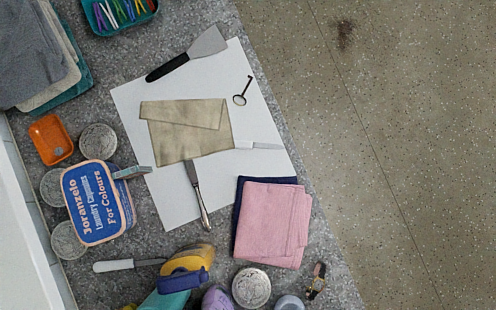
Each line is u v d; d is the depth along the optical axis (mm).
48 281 341
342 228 1734
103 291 831
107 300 829
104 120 857
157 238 838
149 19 855
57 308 337
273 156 847
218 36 858
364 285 1716
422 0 1808
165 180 845
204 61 864
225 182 844
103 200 745
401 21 1801
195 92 859
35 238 348
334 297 827
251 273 806
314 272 828
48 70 711
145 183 846
